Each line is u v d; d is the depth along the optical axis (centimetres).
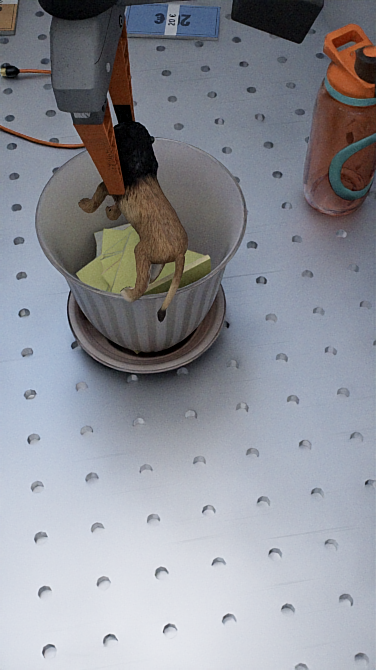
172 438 82.5
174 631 73.7
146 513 78.3
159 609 73.6
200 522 77.8
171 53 113.2
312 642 72.0
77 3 50.5
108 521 77.9
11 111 107.3
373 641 72.1
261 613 73.4
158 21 115.9
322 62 112.1
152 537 77.1
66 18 51.6
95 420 83.5
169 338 80.9
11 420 83.6
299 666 72.1
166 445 82.1
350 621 73.0
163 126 105.7
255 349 87.9
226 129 105.4
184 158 80.6
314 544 76.7
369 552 76.2
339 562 75.8
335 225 96.9
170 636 73.5
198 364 87.0
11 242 95.8
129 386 85.6
